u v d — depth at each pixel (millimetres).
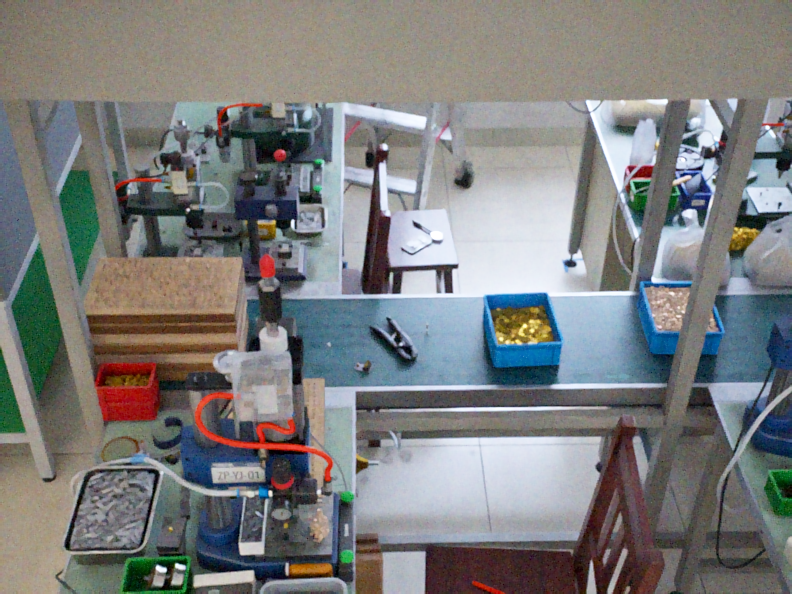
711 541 2979
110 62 1465
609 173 3499
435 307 2885
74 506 2232
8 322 2947
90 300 2533
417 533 3219
